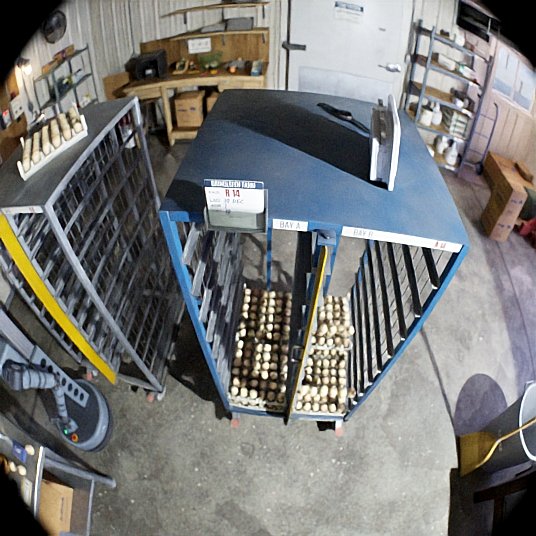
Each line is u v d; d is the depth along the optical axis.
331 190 0.656
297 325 0.933
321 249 0.655
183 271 0.757
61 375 1.301
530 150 3.092
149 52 2.913
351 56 2.916
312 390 1.380
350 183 0.674
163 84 2.905
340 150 0.757
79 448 1.420
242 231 0.609
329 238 0.597
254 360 1.637
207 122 0.841
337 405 1.614
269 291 1.894
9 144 1.833
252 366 1.590
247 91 0.987
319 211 0.615
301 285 0.862
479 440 1.421
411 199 0.655
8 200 0.689
